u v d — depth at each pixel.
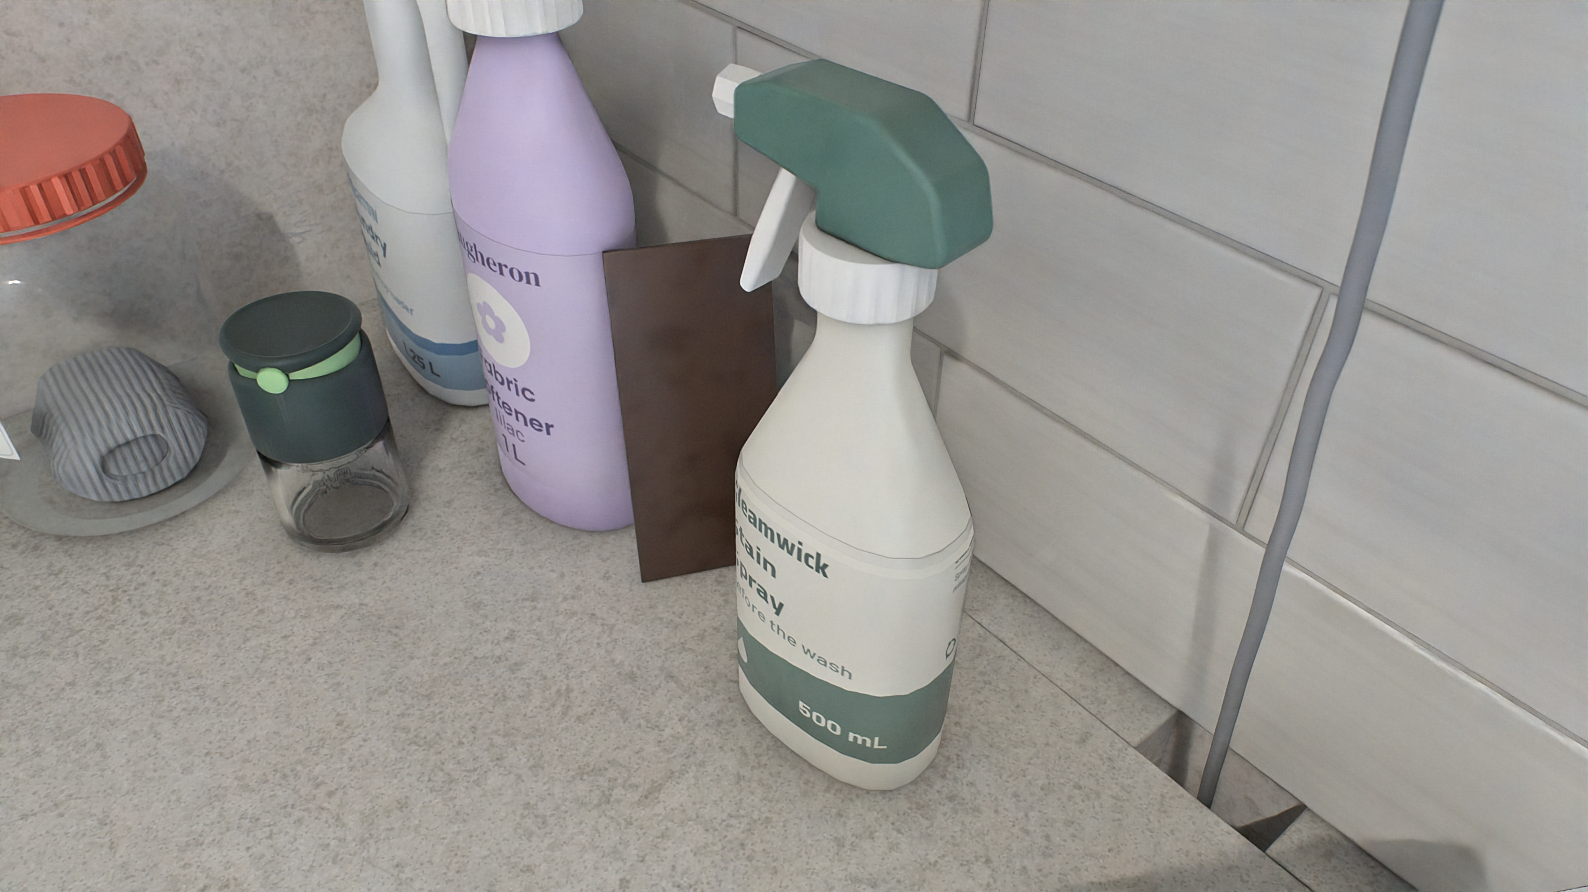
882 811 0.429
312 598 0.507
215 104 0.598
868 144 0.293
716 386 0.486
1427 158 0.305
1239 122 0.343
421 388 0.635
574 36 0.642
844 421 0.349
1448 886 0.395
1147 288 0.395
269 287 0.668
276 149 0.630
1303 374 0.360
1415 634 0.365
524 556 0.532
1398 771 0.392
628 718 0.460
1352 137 0.318
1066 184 0.405
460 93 0.518
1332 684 0.400
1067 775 0.444
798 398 0.361
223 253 0.640
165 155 0.594
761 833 0.420
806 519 0.368
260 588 0.511
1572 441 0.304
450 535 0.542
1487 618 0.343
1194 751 0.481
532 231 0.443
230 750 0.443
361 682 0.471
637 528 0.505
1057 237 0.418
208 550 0.530
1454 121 0.296
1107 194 0.394
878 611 0.370
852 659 0.389
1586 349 0.292
